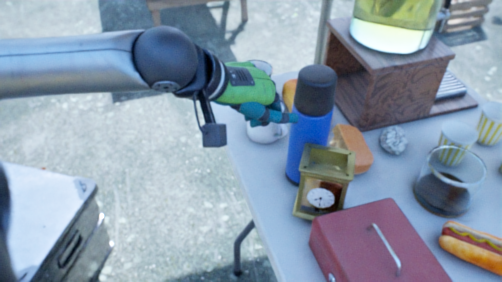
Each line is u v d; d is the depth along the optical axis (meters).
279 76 1.202
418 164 0.959
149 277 1.551
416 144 1.007
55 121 2.169
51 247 1.235
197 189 1.855
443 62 0.958
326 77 0.740
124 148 2.034
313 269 0.766
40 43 0.460
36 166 1.941
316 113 0.763
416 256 0.692
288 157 0.879
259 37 2.804
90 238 1.449
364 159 0.905
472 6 2.792
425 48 0.967
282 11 3.075
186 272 1.567
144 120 2.184
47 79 0.458
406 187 0.909
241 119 1.064
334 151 0.795
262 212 0.856
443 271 0.673
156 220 1.734
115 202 1.798
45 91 0.471
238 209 1.780
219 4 3.143
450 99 1.112
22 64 0.452
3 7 3.062
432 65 0.952
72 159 1.977
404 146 0.958
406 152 0.987
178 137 2.094
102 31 2.834
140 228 1.705
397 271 0.660
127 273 1.561
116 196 1.821
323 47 1.549
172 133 2.115
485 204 0.879
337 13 3.064
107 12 3.029
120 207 1.779
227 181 1.891
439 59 0.946
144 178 1.898
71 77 0.459
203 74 0.514
